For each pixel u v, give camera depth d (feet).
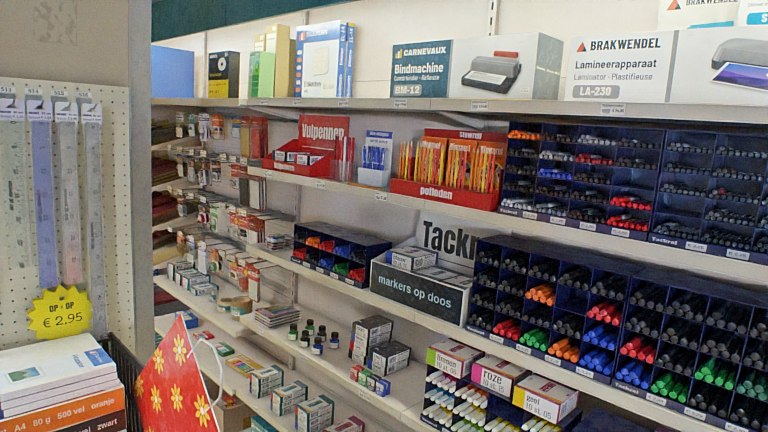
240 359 8.633
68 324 3.592
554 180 4.445
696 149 3.327
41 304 3.437
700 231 3.346
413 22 6.099
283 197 8.382
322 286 7.823
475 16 5.471
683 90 3.395
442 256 5.903
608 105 3.596
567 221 3.984
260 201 7.676
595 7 4.548
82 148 3.612
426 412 5.129
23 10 3.242
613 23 4.448
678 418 3.446
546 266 4.330
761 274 3.037
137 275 4.135
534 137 4.151
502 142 4.916
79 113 3.550
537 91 4.224
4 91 3.196
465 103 4.482
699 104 3.176
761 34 3.041
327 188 6.015
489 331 4.618
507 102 4.183
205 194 10.088
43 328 3.471
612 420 4.204
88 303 3.673
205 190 10.406
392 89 5.334
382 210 6.747
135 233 4.064
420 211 6.087
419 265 5.583
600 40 3.767
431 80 4.942
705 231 3.484
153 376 3.216
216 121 8.441
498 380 4.568
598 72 3.801
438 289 4.989
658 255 3.470
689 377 3.818
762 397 3.131
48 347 3.394
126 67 3.797
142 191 4.048
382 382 5.618
